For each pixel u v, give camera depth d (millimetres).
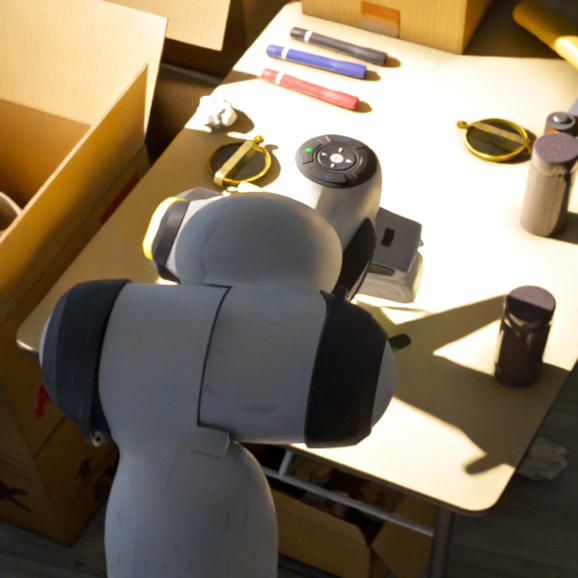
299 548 2222
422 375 1681
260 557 1013
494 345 1703
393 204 1826
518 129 1881
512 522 2361
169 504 965
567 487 2396
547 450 2370
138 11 1888
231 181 1837
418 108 1917
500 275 1760
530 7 1955
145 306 991
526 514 2369
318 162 1366
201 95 2231
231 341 975
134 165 1966
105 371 983
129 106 1827
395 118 1907
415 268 1559
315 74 1955
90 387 984
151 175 1860
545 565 2317
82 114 1979
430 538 2184
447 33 1942
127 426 994
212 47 2042
